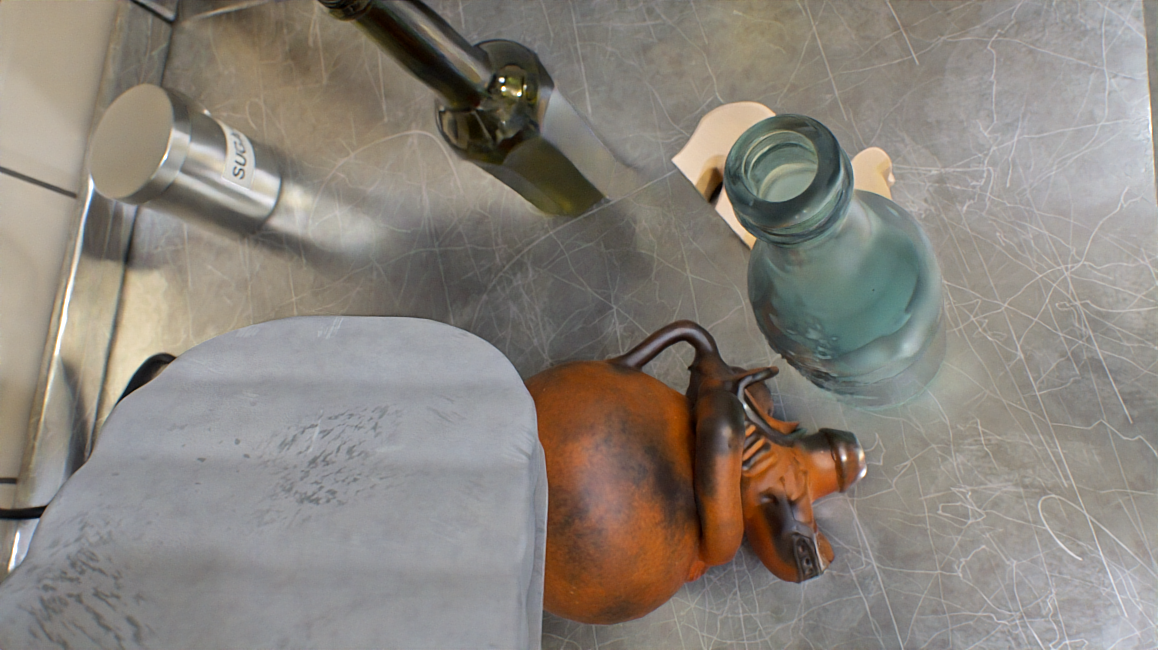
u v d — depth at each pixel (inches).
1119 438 12.47
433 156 19.48
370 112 20.67
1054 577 12.45
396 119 20.24
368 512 5.86
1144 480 12.23
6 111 21.13
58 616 5.16
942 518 13.26
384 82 20.69
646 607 12.01
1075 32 13.98
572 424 11.56
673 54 17.27
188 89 24.02
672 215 16.47
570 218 17.48
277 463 6.28
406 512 5.87
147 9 24.34
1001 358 13.39
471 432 6.52
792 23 16.26
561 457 11.32
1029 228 13.63
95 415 22.55
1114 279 12.95
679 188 16.54
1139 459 12.31
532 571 6.13
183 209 19.71
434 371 7.14
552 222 17.65
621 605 11.70
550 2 18.97
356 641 5.07
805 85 15.86
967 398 13.48
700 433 11.49
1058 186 13.58
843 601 13.62
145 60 24.06
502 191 18.40
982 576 12.85
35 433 21.17
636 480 11.28
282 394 6.83
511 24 19.32
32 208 21.69
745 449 12.33
